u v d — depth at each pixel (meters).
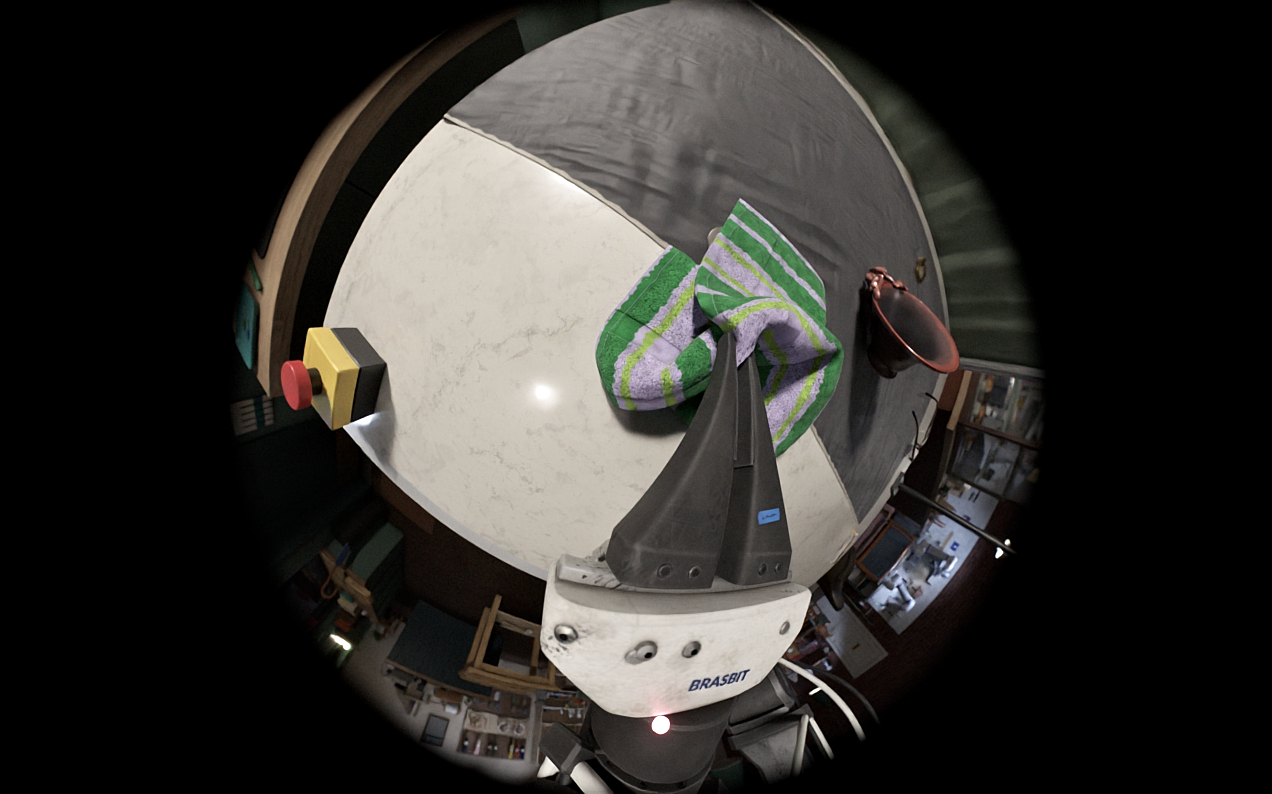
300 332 0.126
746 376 0.100
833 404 0.203
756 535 0.063
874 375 0.209
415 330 0.128
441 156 0.086
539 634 1.414
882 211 0.148
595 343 0.155
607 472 0.181
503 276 0.133
